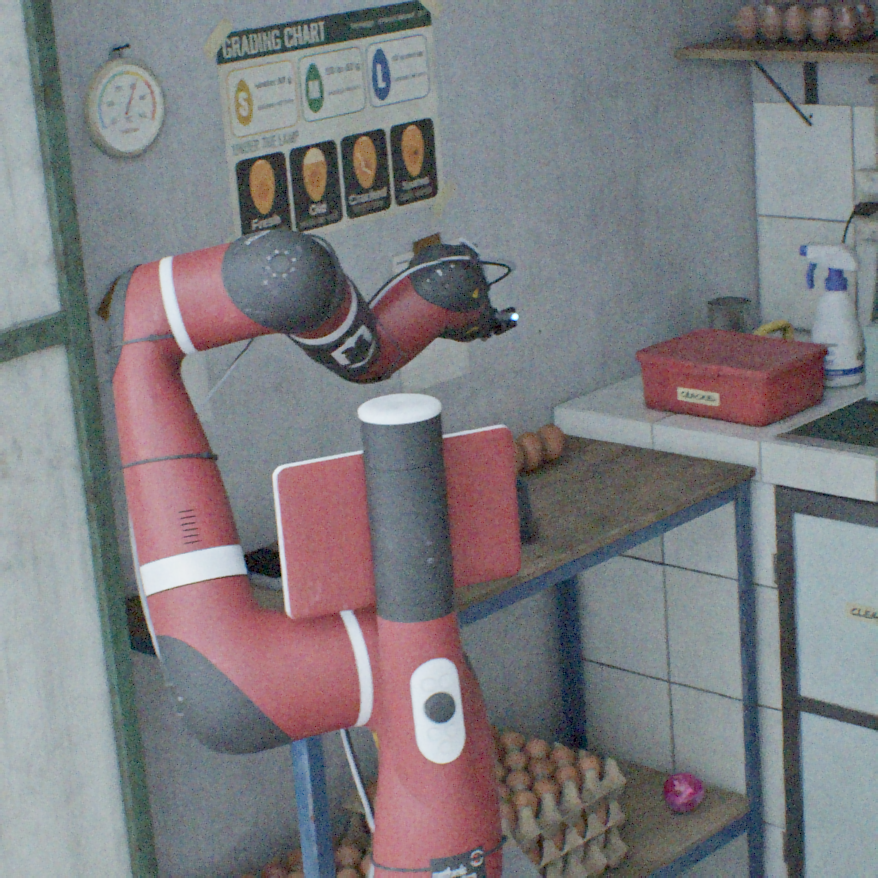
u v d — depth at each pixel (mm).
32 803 2547
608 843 3287
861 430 3290
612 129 3583
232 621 2251
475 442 2260
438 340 3345
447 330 2790
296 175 3085
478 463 2265
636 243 3671
